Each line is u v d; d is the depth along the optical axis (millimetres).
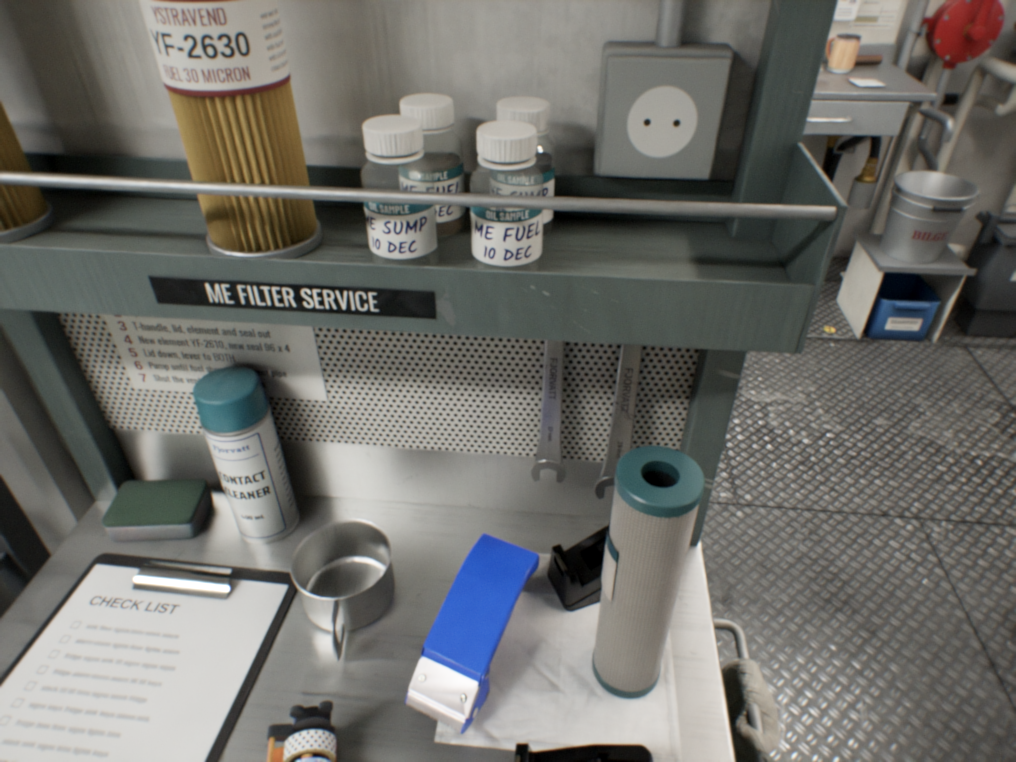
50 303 500
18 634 672
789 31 452
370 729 597
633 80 482
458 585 624
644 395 676
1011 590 1736
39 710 608
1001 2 2338
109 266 476
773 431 2214
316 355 684
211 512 796
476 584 622
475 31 510
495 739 590
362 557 738
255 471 697
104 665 641
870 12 2380
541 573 727
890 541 1856
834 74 2343
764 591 1725
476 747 586
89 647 655
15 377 1087
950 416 2279
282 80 455
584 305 458
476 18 505
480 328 477
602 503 777
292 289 472
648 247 528
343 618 654
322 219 567
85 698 616
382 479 789
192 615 682
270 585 710
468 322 475
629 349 619
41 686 625
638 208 415
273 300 479
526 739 590
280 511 745
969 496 1991
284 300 478
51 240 531
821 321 2753
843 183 3004
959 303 2866
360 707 613
